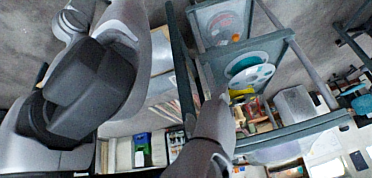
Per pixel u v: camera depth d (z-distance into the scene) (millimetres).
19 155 103
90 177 968
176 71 481
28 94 148
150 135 3569
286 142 304
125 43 201
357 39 1320
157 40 669
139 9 274
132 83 174
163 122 2877
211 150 123
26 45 711
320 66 1815
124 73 158
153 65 830
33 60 828
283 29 437
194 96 1913
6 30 592
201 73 1426
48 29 674
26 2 516
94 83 127
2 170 96
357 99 2102
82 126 143
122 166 3189
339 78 2275
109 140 3501
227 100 224
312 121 304
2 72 832
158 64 835
